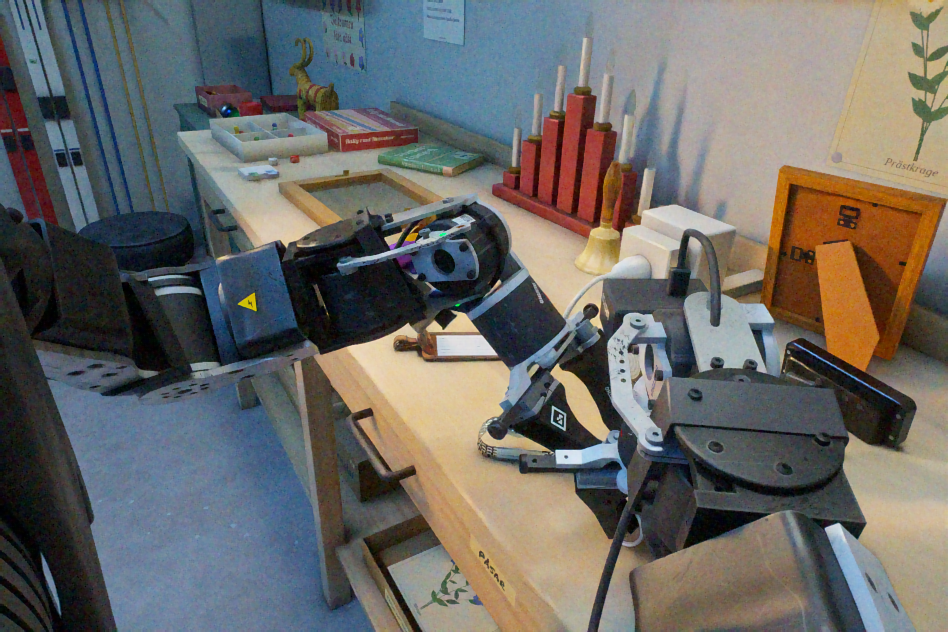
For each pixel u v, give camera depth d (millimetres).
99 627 119
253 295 421
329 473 1237
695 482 233
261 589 1458
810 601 184
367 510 1427
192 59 2884
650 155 1077
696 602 213
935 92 700
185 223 2471
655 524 285
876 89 750
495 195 1255
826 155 820
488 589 584
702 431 241
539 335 441
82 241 327
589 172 1038
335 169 1397
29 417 107
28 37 2515
